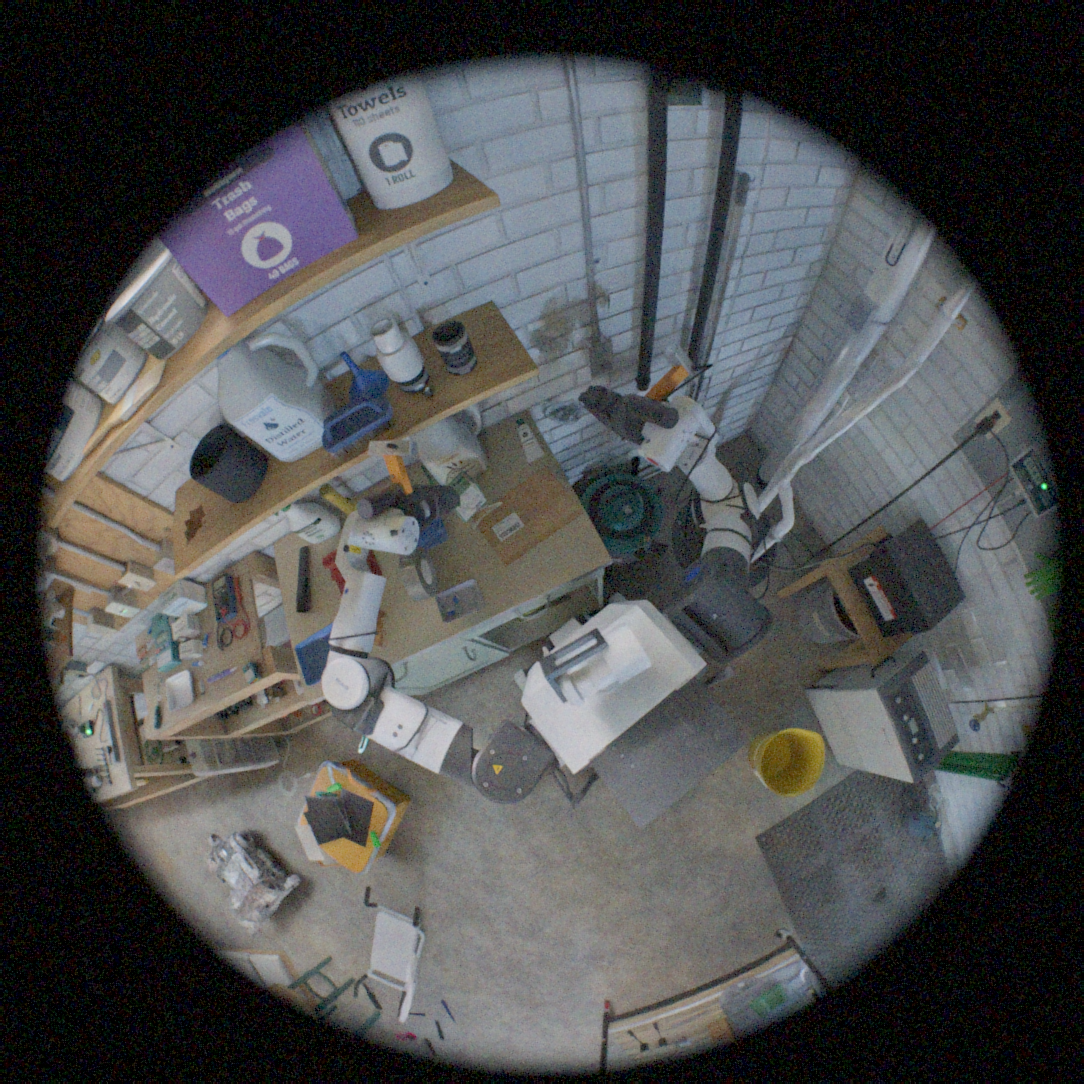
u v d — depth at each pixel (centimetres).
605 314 97.1
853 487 145.0
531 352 99.3
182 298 36.8
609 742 54.4
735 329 120.6
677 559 189.5
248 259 35.3
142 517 76.4
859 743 124.0
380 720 56.6
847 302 101.9
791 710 161.8
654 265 77.9
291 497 71.3
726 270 89.8
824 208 77.5
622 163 58.3
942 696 99.1
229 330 39.1
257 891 140.3
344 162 41.2
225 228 29.9
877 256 79.5
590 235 71.3
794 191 71.1
